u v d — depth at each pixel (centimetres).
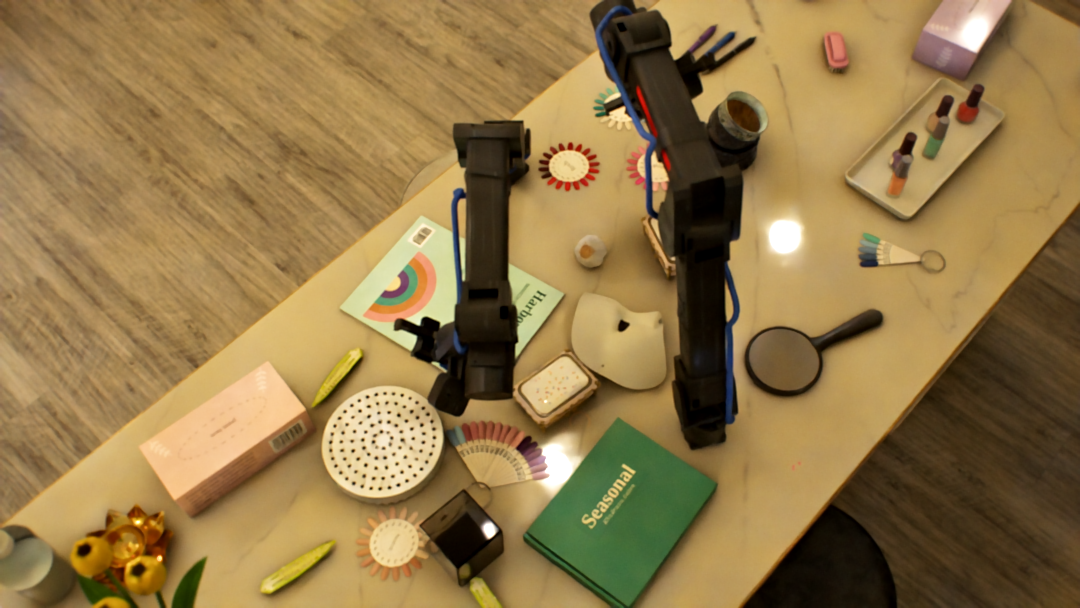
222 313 251.9
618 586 135.6
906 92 182.8
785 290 161.7
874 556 173.5
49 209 268.8
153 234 264.3
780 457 147.2
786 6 194.2
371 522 142.6
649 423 150.2
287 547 141.2
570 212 170.0
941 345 156.4
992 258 164.4
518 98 287.0
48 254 261.4
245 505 144.4
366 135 280.6
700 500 141.6
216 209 268.2
